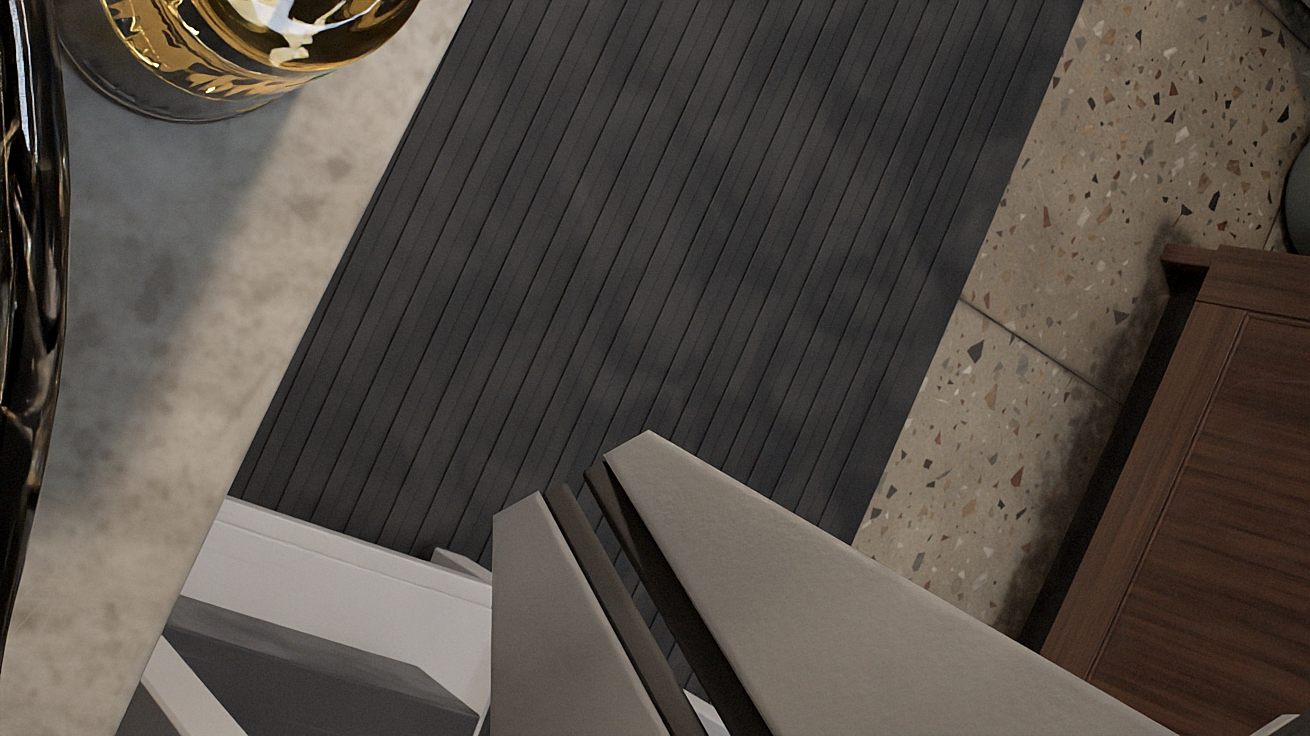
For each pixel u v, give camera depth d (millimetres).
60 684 275
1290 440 1361
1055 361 1550
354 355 1239
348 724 1005
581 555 121
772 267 1393
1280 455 1363
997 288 1506
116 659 279
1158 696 1360
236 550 1063
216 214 276
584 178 1302
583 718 106
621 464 126
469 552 1307
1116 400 1592
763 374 1403
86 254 267
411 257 1251
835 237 1414
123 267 270
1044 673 94
